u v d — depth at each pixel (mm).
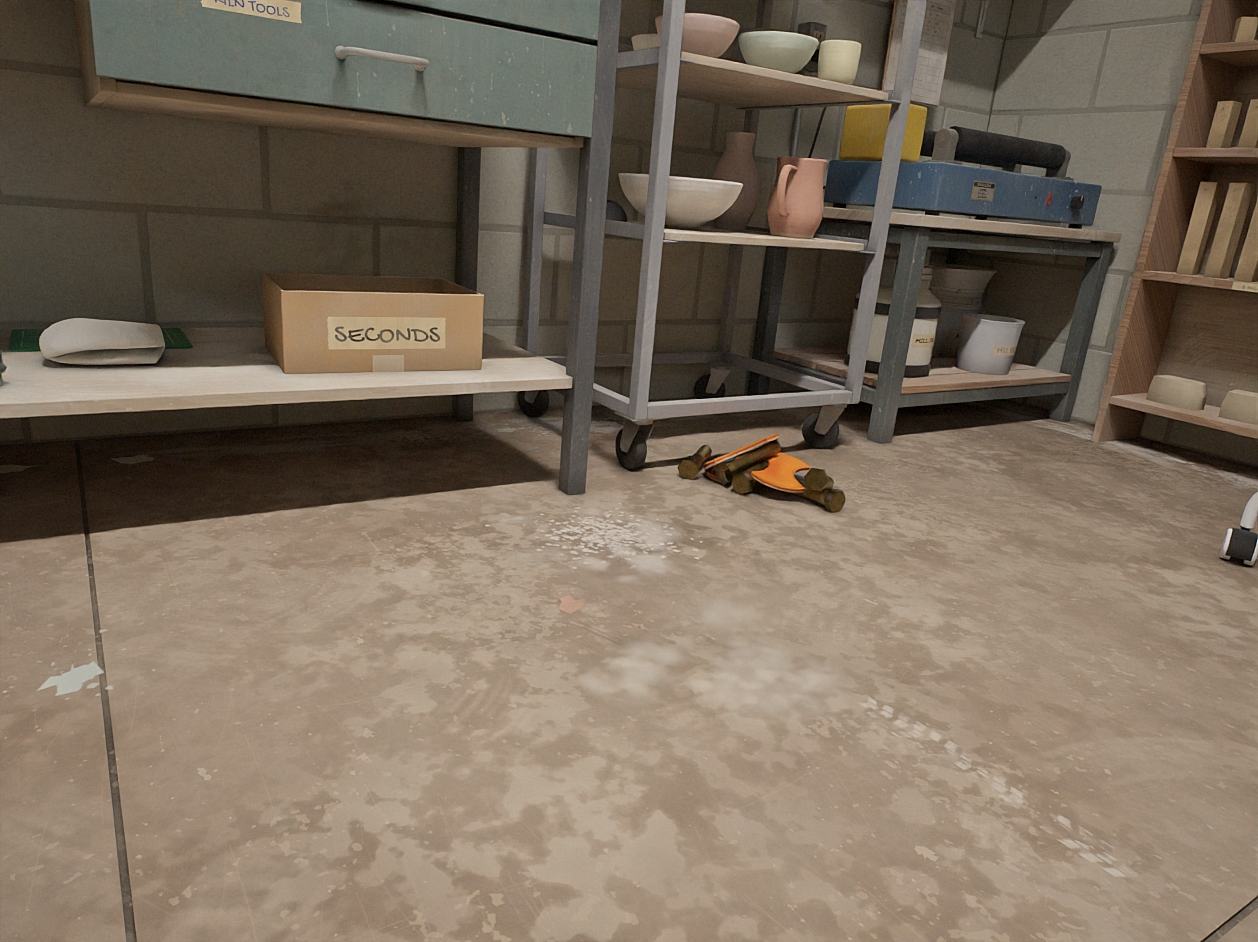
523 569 1152
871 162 1992
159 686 830
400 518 1288
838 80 1633
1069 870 693
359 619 986
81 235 1425
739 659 971
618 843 680
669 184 1542
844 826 720
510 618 1018
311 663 891
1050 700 942
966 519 1497
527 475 1529
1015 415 2367
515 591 1087
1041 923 637
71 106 1367
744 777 771
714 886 645
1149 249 1995
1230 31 1907
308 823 673
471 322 1357
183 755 737
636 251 2003
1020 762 828
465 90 1157
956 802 762
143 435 1565
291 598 1021
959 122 2447
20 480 1307
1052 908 652
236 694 828
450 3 1114
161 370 1208
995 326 2145
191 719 785
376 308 1281
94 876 607
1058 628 1115
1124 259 2230
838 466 1746
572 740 802
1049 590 1231
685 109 1962
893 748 832
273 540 1174
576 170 1863
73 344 1162
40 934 558
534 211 1768
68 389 1073
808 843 698
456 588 1082
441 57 1128
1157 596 1242
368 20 1069
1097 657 1047
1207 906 667
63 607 957
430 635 965
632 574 1165
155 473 1384
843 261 2368
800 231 1698
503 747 784
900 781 784
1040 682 977
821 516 1450
